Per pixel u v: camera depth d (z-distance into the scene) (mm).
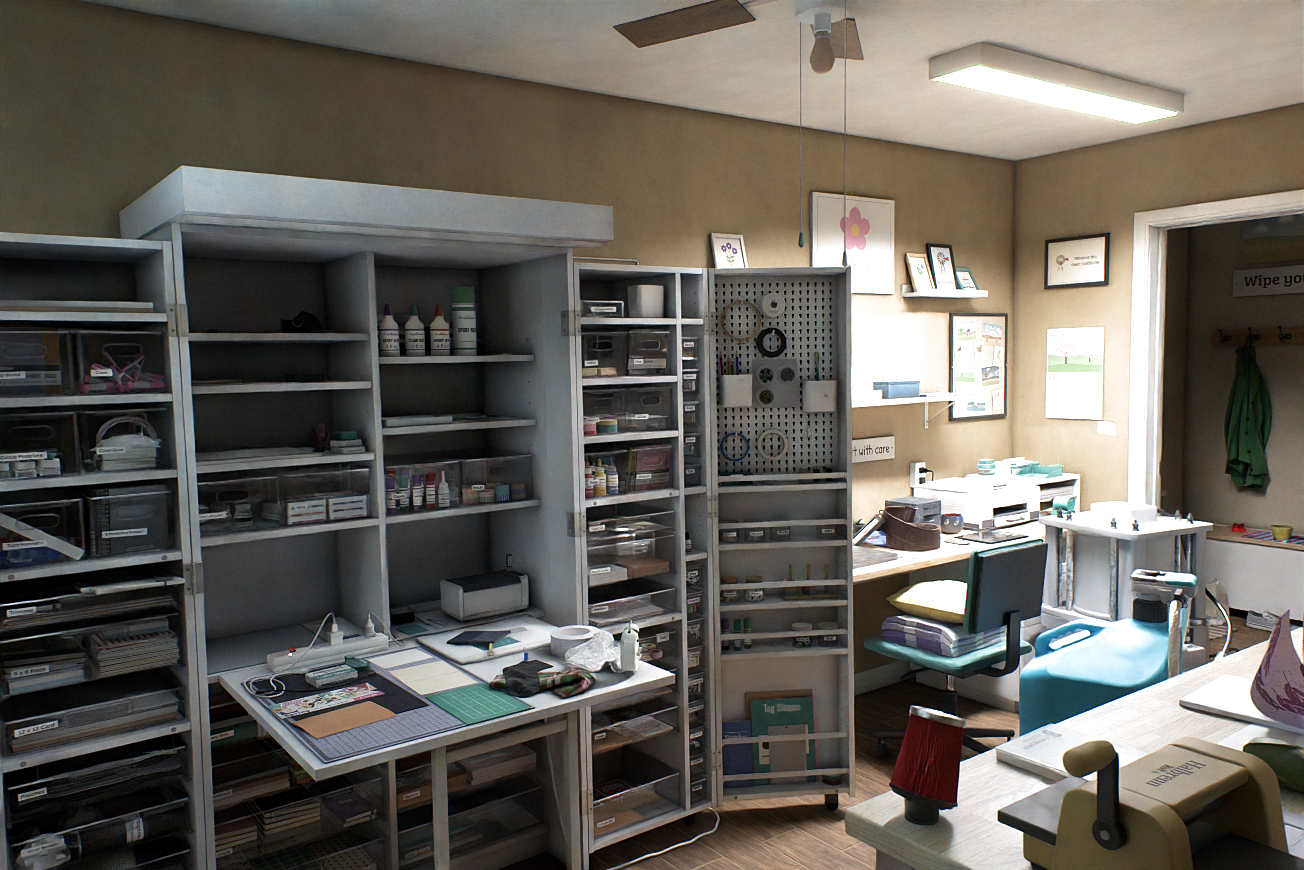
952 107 3796
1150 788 1084
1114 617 3722
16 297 2316
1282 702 1675
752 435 3218
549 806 3054
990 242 4831
